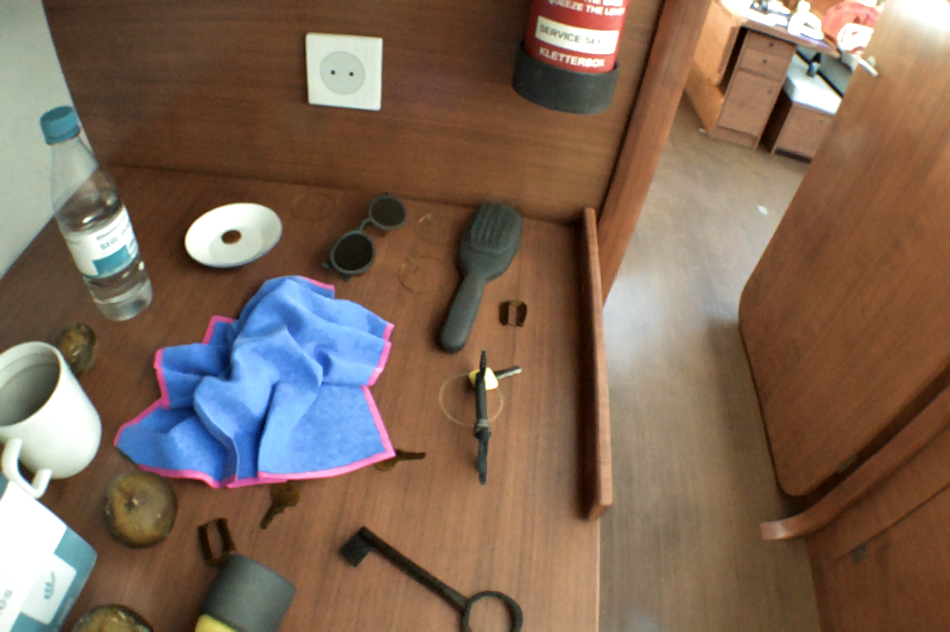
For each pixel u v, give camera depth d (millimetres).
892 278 1036
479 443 426
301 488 400
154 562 339
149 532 328
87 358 417
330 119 604
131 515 323
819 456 1214
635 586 1175
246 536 367
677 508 1327
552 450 448
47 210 586
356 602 345
